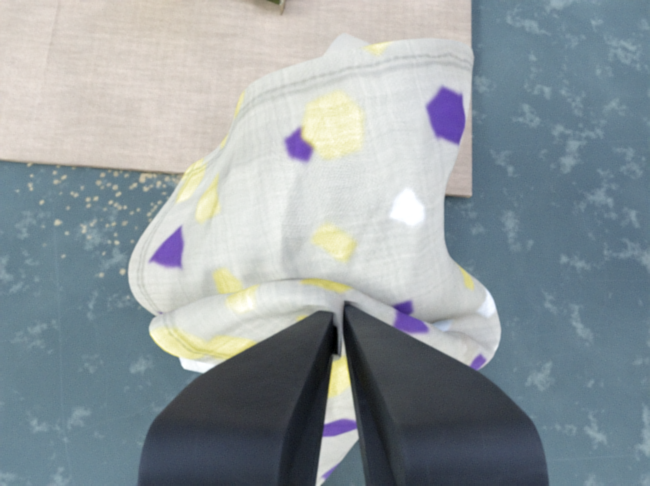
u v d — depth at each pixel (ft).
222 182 0.516
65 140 0.879
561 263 0.925
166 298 0.566
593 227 0.944
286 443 0.236
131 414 0.816
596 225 0.945
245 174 0.479
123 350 0.835
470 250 0.916
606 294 0.920
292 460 0.255
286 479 0.240
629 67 1.019
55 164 0.880
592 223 0.945
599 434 0.870
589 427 0.871
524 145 0.965
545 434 0.862
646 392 0.891
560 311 0.907
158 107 0.904
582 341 0.900
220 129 0.905
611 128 0.988
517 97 0.984
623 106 1.000
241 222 0.479
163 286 0.559
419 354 0.323
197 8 0.949
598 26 1.032
